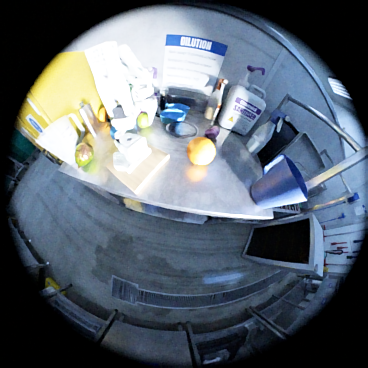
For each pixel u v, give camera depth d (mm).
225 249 911
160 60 208
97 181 186
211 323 374
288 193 139
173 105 390
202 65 228
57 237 422
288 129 369
